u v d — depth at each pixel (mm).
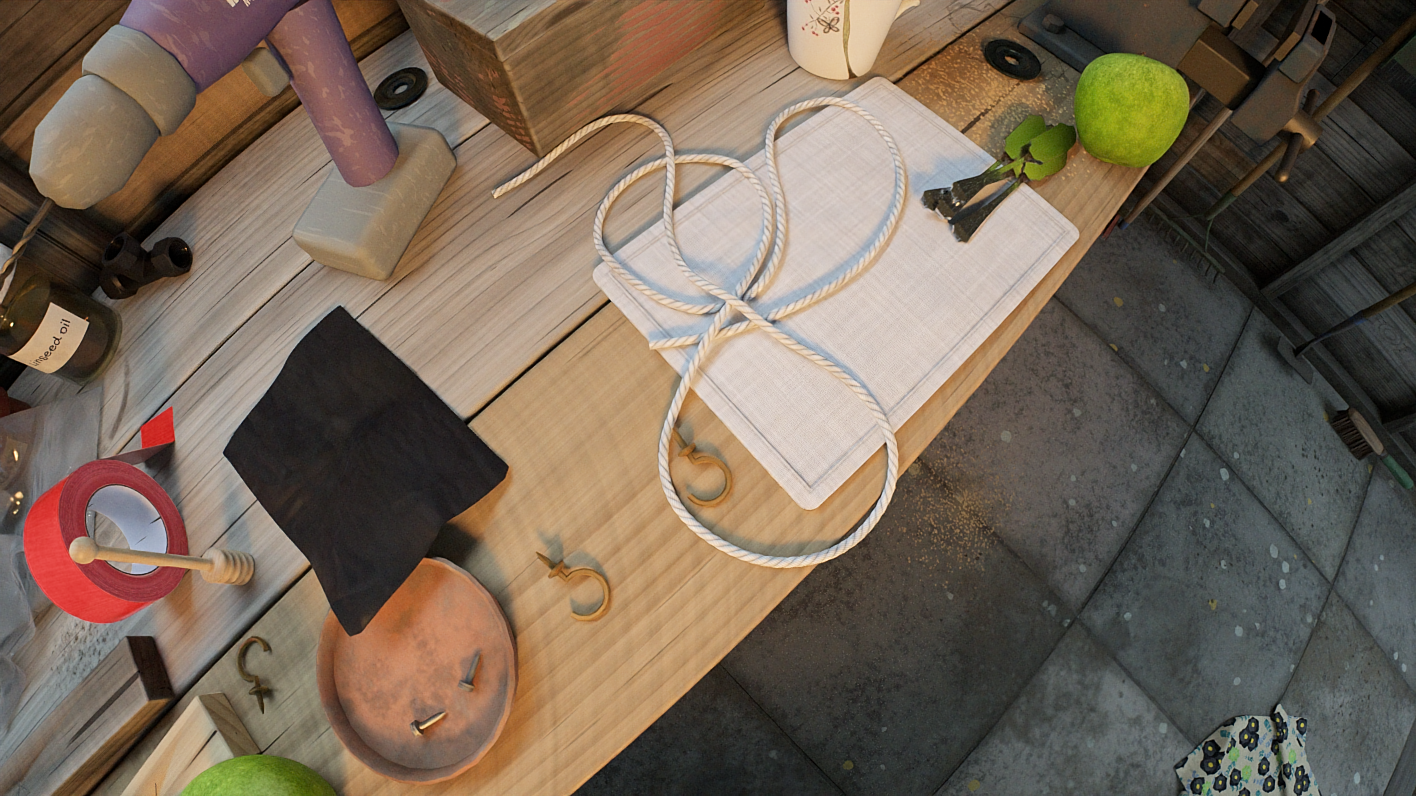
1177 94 269
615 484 284
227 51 184
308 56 233
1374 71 686
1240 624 963
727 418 288
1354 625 921
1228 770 858
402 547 258
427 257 338
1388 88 680
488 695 247
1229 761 864
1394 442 1021
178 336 333
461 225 345
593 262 329
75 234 321
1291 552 1001
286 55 228
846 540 268
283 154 386
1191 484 1078
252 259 351
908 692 987
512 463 290
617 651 256
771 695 1001
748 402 290
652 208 340
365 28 443
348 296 332
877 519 271
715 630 258
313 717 247
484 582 270
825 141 348
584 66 325
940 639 1016
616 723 245
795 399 290
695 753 971
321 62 239
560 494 283
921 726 963
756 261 312
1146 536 1049
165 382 321
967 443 1144
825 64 358
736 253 321
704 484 282
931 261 314
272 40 219
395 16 449
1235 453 1092
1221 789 846
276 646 260
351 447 289
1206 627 970
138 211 390
